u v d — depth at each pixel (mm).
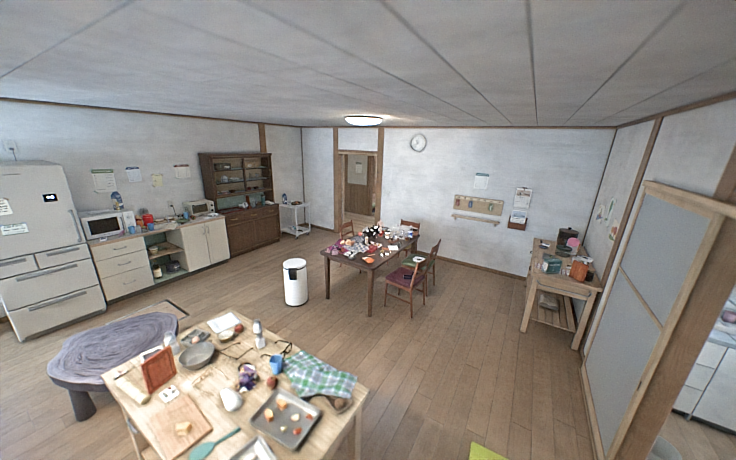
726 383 2062
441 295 4014
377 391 2423
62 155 3260
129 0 683
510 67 1130
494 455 1947
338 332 3154
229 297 3766
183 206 4379
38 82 1887
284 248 5537
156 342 2344
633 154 2706
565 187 3943
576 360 2865
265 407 1357
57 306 2943
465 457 1934
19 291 2694
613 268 2571
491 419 2211
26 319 2768
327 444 1210
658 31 747
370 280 3280
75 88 2088
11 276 2655
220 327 1918
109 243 3315
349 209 8601
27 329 2787
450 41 873
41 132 3090
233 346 1758
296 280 3501
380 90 1723
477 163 4502
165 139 4123
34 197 2663
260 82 1614
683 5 613
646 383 1577
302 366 1570
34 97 2749
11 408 2157
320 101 2295
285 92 1922
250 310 3498
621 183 2876
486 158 4410
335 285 4183
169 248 4116
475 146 4454
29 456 1844
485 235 4719
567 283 2857
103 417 2115
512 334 3229
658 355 1516
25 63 1371
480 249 4826
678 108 1934
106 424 2065
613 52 916
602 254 2989
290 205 6002
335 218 6487
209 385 1476
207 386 1469
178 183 4387
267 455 1154
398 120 3860
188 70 1385
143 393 1371
